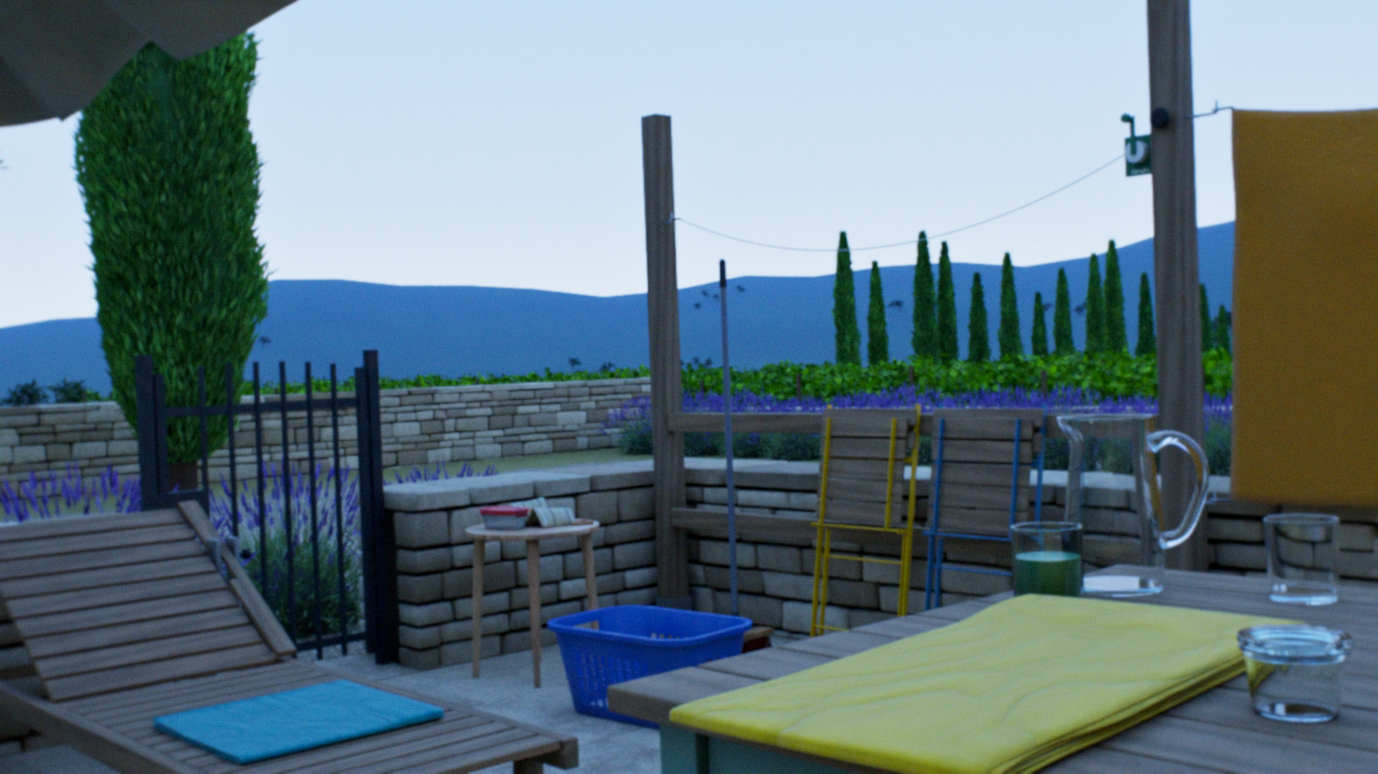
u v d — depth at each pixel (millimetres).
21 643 4018
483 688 4565
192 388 11172
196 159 11128
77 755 3925
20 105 3802
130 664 3448
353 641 4906
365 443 4938
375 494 4956
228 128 11464
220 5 2908
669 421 5432
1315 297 3624
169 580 3766
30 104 3822
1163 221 3880
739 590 5446
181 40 3022
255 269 11803
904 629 1506
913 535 4573
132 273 11060
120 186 11047
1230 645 1274
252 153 11787
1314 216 3601
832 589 5036
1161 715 1118
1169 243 3870
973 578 4576
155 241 11145
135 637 3529
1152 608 1444
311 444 4802
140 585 3709
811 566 5108
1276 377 3707
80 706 3212
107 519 3908
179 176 11050
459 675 4773
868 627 1524
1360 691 1171
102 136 11026
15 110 3798
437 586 4903
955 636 1378
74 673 3357
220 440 11778
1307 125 3631
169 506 4459
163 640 3553
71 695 3287
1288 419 3689
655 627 4380
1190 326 3863
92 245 11461
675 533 5461
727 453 4811
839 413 4742
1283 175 3663
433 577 4893
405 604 4936
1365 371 3539
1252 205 3741
